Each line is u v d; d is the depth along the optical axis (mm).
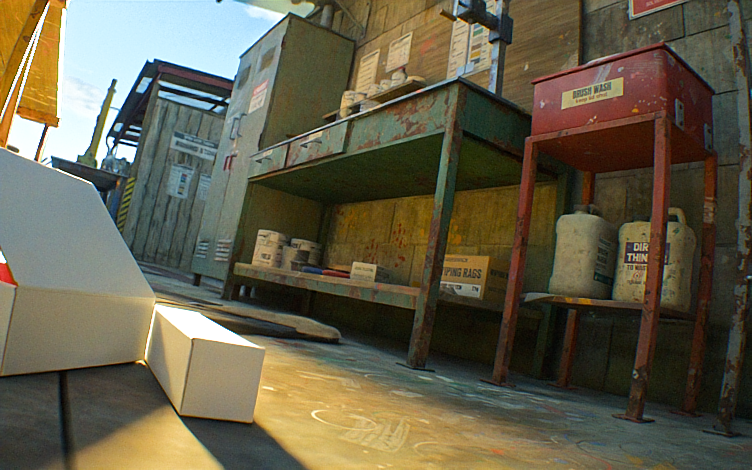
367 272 1960
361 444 558
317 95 3549
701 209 1344
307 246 3036
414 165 2027
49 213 658
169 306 1427
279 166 2681
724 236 1258
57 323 567
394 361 1520
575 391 1404
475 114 1599
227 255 3317
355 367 1210
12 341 497
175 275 5612
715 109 1359
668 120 1087
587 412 1025
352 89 3520
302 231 3422
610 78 1256
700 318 1137
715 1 1399
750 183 921
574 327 1492
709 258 1157
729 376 860
